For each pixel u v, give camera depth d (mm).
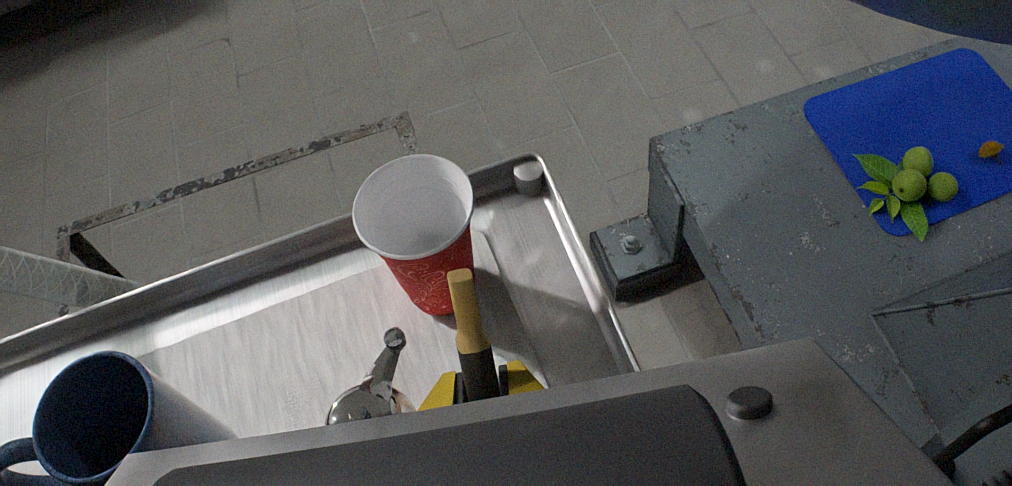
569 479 64
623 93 1474
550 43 1560
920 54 1188
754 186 1090
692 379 110
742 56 1496
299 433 114
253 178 1461
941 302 800
